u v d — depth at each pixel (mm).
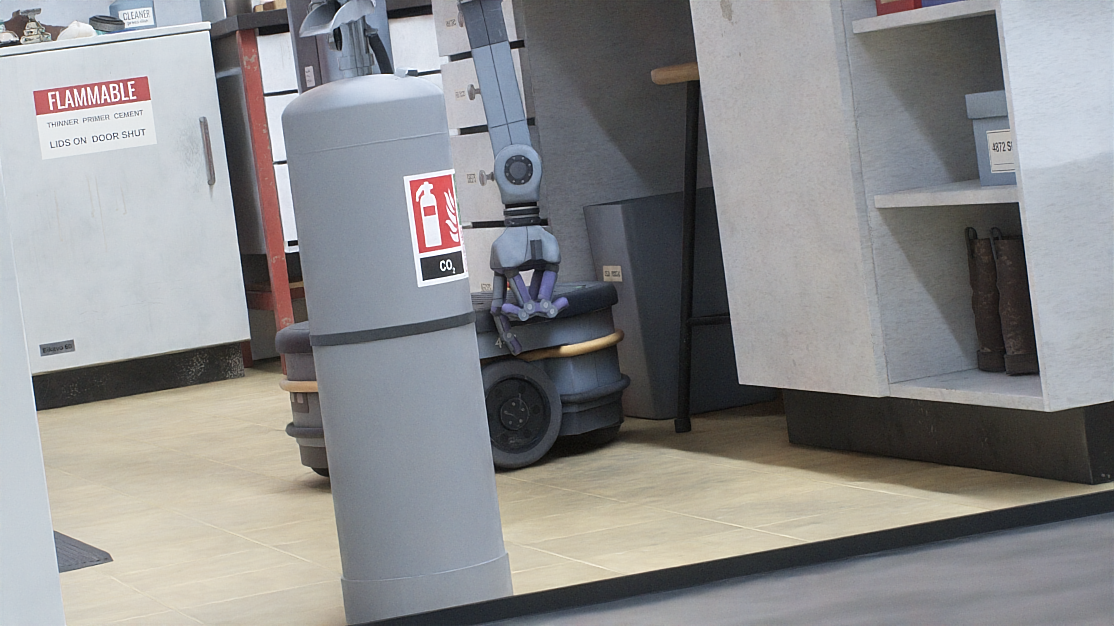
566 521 4543
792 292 4835
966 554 869
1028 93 4106
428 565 3791
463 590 3800
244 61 8248
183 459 6354
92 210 8293
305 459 5455
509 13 5944
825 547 890
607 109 5982
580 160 5967
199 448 6550
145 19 8605
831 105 4596
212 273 8393
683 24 6026
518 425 5281
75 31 8328
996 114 4259
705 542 4132
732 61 4931
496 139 5257
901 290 4591
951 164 4612
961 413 4494
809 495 4448
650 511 4521
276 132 8277
